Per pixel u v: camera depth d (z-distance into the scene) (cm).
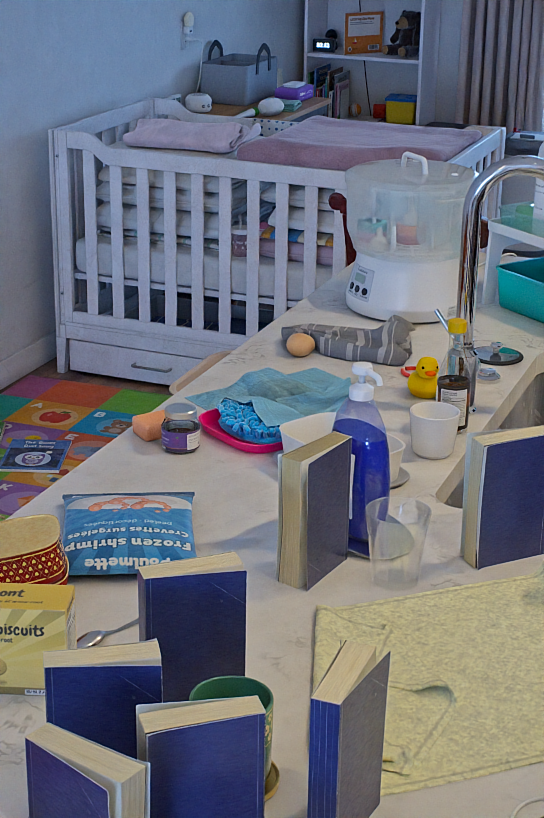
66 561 187.9
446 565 197.2
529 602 187.5
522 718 162.7
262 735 132.0
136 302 572.0
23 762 154.0
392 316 281.7
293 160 475.7
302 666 172.7
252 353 276.8
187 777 131.0
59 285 524.4
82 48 537.7
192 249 499.7
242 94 621.7
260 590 189.9
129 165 497.7
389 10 740.7
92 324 524.3
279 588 190.5
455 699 164.3
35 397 509.4
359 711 137.7
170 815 131.9
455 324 234.1
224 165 484.4
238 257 502.0
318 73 740.1
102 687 139.1
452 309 295.7
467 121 733.3
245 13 669.5
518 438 192.3
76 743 126.1
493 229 300.4
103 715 140.2
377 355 271.3
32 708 163.5
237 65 642.3
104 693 139.3
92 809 122.4
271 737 148.4
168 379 519.2
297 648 176.5
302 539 188.3
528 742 158.4
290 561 189.8
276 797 149.0
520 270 308.7
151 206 514.5
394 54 728.0
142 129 509.0
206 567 157.1
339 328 290.7
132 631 179.6
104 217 517.5
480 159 496.6
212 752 130.9
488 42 708.1
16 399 507.3
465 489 196.5
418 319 293.7
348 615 183.6
